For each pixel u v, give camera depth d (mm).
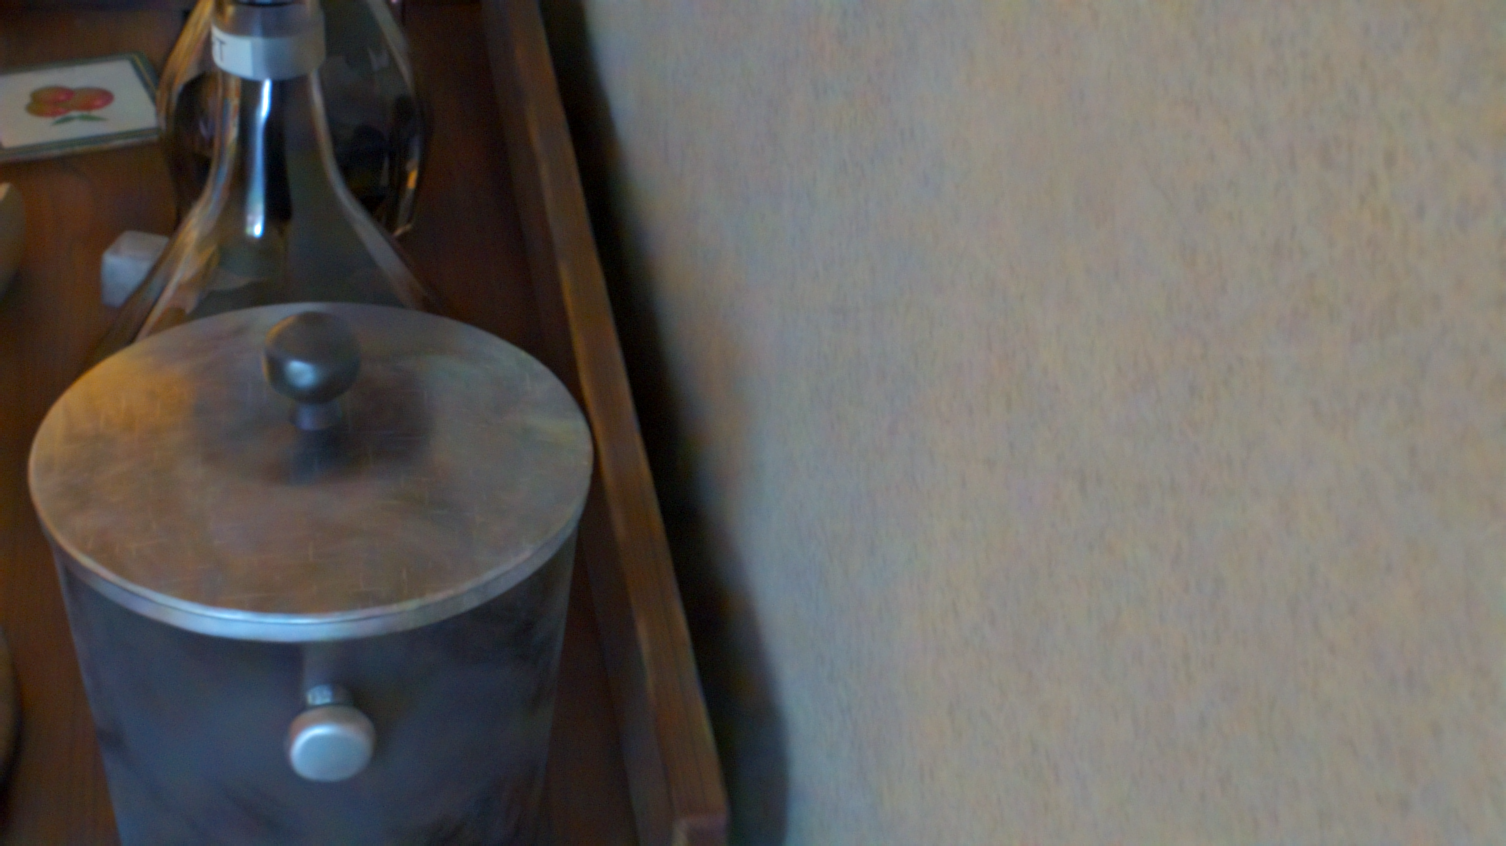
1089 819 459
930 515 567
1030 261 480
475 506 682
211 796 693
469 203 1148
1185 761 406
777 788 778
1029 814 498
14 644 862
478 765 712
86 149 1162
